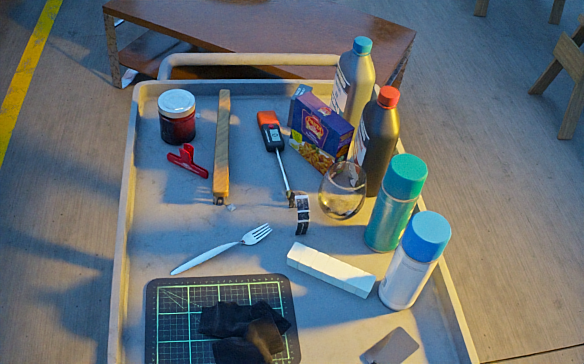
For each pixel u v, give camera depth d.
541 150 2.454
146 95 1.159
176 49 2.379
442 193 2.175
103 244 1.808
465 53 2.969
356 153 1.001
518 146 2.450
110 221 1.880
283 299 0.859
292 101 1.096
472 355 0.781
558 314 1.818
